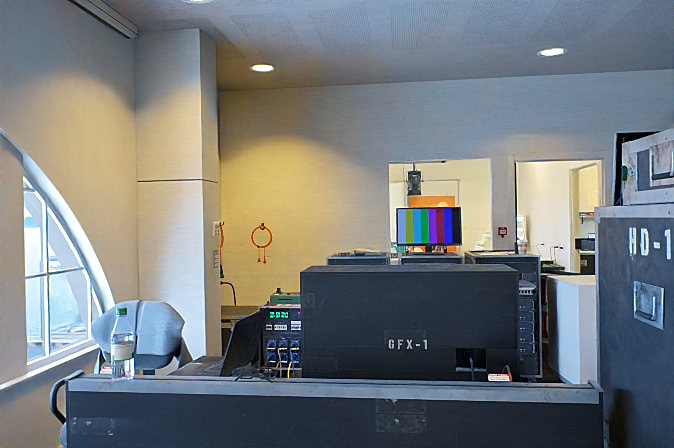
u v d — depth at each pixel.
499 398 1.439
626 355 1.416
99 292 3.880
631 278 1.378
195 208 4.218
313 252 6.159
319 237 6.149
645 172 1.289
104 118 3.824
